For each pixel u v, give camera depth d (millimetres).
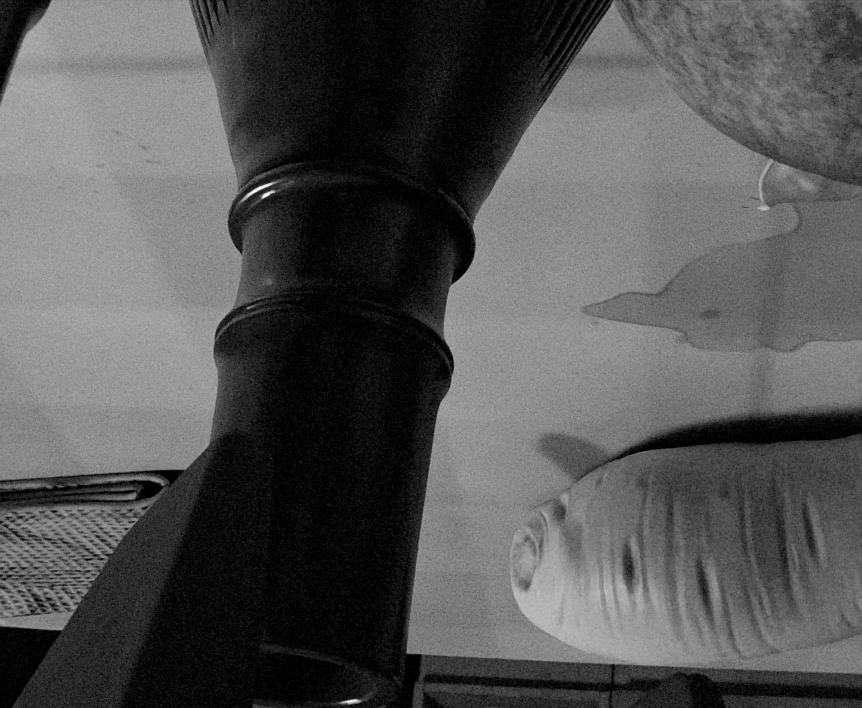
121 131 262
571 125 250
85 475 388
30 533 403
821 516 307
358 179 151
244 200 156
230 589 80
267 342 145
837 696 2715
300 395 141
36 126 263
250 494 87
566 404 331
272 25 159
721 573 310
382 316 145
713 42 128
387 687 137
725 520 312
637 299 293
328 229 150
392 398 144
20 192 281
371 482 139
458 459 359
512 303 298
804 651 450
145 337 323
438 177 156
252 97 160
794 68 124
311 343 144
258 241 154
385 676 134
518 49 164
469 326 307
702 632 315
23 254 300
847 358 304
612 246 278
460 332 309
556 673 2796
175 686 73
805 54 122
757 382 315
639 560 316
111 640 83
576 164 258
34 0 106
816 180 246
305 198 152
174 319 316
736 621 312
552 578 336
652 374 317
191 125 259
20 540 408
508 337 309
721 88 133
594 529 324
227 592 80
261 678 145
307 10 157
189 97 253
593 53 234
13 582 437
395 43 156
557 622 338
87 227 289
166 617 77
